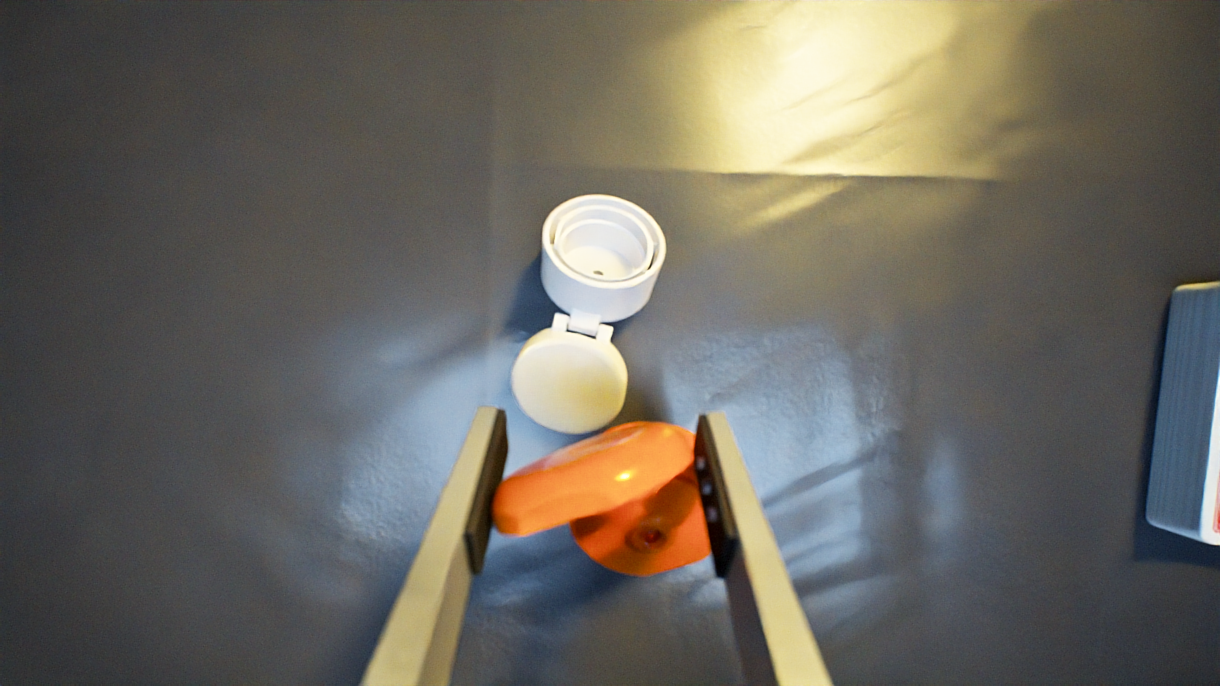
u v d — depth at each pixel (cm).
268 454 17.8
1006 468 18.1
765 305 18.0
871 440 18.1
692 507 12.2
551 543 17.9
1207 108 18.2
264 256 17.8
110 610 17.7
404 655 6.6
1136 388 18.2
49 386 17.7
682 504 12.1
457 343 17.9
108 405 17.7
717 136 18.0
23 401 17.7
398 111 17.8
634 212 16.3
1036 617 18.2
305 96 17.8
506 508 8.7
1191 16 18.2
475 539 8.5
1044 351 18.1
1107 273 18.2
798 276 18.0
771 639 7.0
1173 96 18.2
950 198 18.1
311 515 17.8
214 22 17.8
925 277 18.1
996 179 18.1
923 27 18.1
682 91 18.0
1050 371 18.2
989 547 18.1
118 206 17.7
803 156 18.0
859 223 18.1
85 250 17.7
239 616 17.8
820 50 18.0
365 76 17.8
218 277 17.8
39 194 17.7
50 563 17.7
